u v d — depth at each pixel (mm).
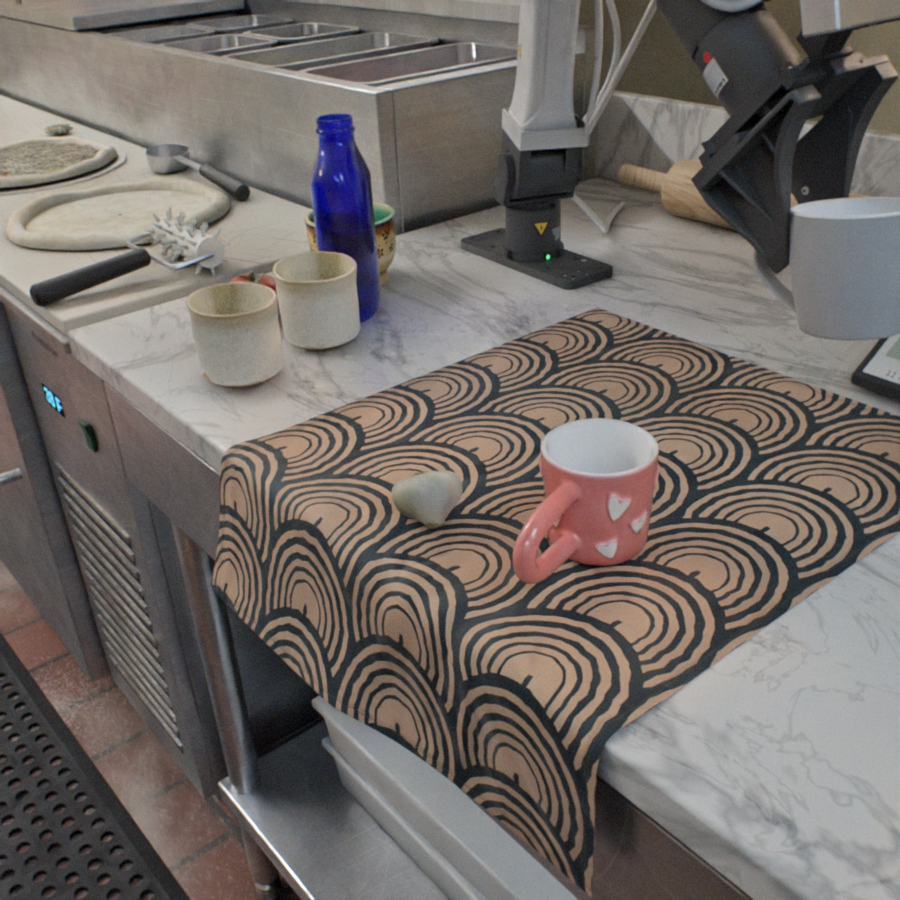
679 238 1210
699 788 494
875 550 655
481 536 689
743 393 852
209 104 1550
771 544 664
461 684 609
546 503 603
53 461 1437
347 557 685
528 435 807
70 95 2003
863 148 1130
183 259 1232
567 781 552
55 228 1357
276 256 1225
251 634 1396
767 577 634
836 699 542
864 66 647
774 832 470
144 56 1672
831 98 672
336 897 1234
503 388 882
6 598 2180
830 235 634
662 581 636
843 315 651
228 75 1471
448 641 610
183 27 1903
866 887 443
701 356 919
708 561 652
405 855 1282
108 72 1813
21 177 1550
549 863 645
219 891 1520
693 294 1053
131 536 1255
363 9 1745
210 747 1426
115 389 985
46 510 1517
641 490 623
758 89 645
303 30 1855
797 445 773
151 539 1236
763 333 959
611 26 1709
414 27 1656
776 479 733
